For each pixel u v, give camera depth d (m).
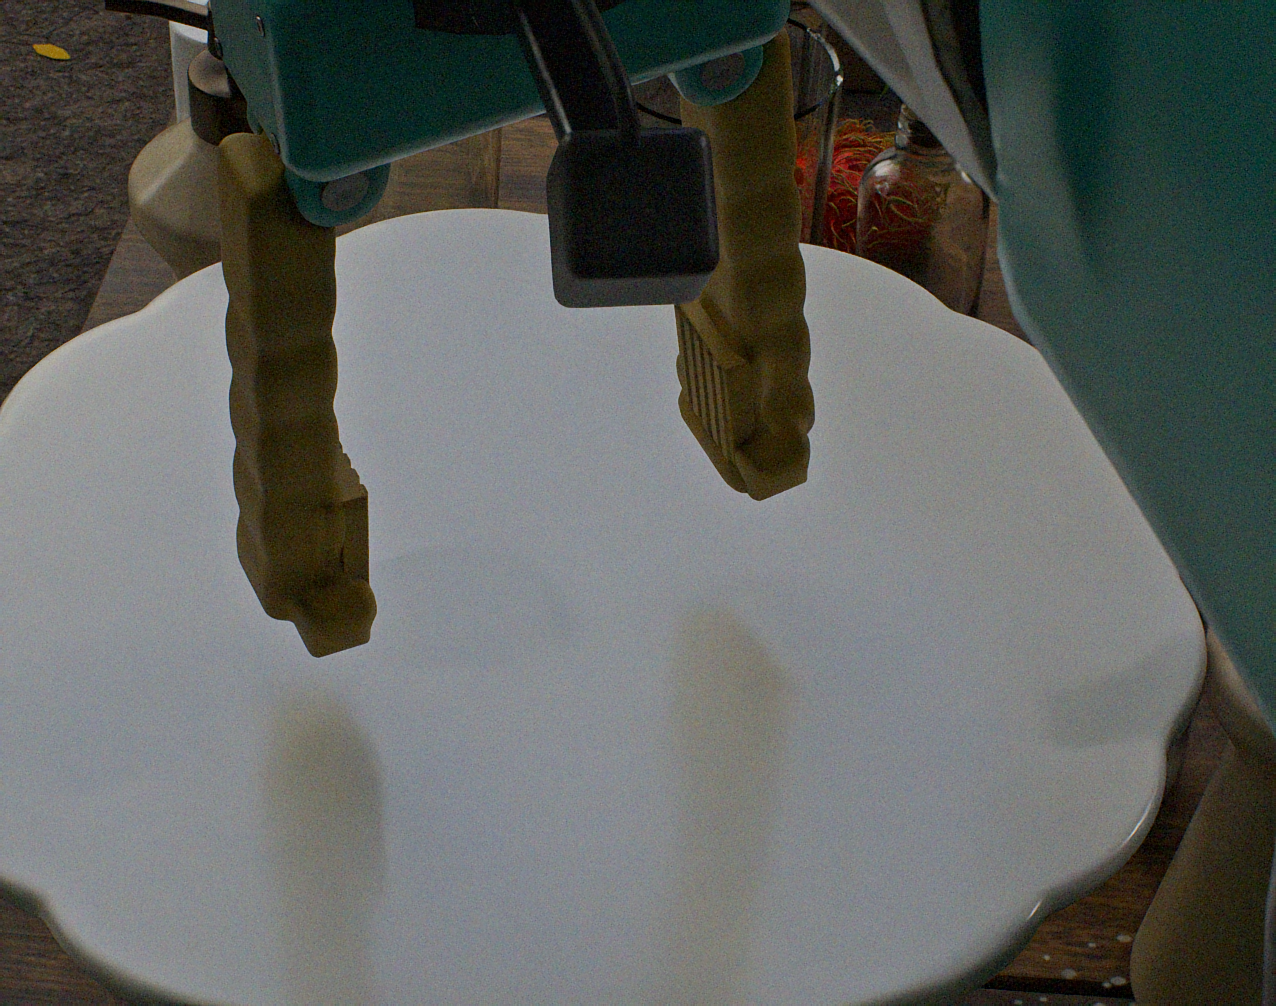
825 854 0.638
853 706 0.672
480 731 0.665
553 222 0.497
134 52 2.822
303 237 0.578
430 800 0.648
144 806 0.645
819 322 0.779
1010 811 0.648
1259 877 0.710
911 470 0.735
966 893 0.630
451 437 0.741
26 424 0.743
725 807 0.648
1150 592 0.702
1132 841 0.643
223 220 0.589
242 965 0.612
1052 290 0.258
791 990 0.609
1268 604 0.234
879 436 0.744
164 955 0.613
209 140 0.818
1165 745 0.666
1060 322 0.258
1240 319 0.228
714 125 0.609
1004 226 0.265
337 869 0.633
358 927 0.620
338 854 0.636
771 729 0.666
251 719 0.666
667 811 0.647
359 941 0.617
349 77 0.539
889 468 0.735
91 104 2.754
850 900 0.628
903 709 0.672
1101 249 0.248
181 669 0.678
